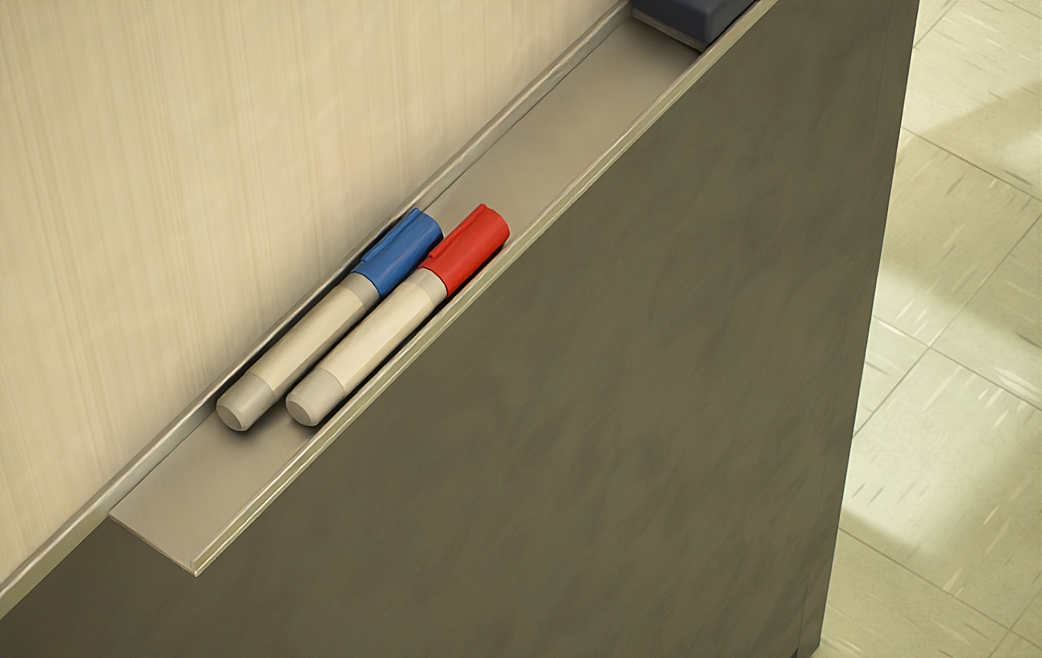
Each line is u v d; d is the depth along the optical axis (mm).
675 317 1569
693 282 1564
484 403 1395
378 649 1444
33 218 937
